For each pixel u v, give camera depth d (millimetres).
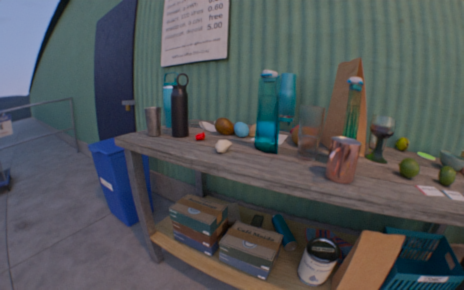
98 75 1823
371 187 363
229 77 1080
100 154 1077
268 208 1209
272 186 435
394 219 807
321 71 832
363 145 570
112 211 1353
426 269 518
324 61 813
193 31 1071
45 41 3702
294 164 499
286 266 754
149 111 719
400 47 592
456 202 244
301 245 881
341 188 365
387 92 697
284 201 1151
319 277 607
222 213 853
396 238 442
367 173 440
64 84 2879
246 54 1001
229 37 1008
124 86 1574
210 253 809
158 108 736
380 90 716
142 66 1424
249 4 894
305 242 900
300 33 829
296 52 866
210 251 803
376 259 472
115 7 1399
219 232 845
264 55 947
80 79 2276
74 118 2763
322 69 828
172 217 851
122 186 1162
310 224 1073
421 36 507
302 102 928
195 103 1265
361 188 361
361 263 495
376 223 878
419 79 585
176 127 731
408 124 678
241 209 1208
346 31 706
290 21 822
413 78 603
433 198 283
